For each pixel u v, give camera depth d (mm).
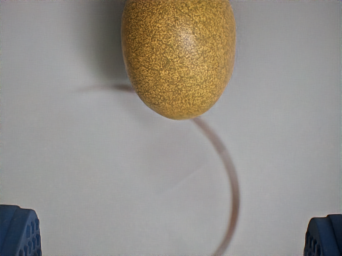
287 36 311
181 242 351
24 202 353
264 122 325
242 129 328
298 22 308
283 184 334
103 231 354
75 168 344
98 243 356
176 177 339
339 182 331
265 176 334
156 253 354
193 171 337
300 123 323
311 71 315
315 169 330
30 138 341
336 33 308
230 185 338
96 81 328
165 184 341
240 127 327
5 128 341
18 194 352
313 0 304
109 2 315
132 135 335
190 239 350
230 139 330
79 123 336
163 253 354
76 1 316
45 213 354
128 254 357
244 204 340
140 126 333
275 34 311
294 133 325
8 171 349
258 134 327
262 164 332
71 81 329
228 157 333
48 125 338
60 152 342
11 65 330
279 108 322
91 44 322
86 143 339
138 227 351
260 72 318
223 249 349
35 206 353
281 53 314
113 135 336
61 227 356
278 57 314
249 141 329
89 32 320
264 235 344
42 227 357
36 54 327
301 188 334
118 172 342
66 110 334
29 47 326
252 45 314
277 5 307
